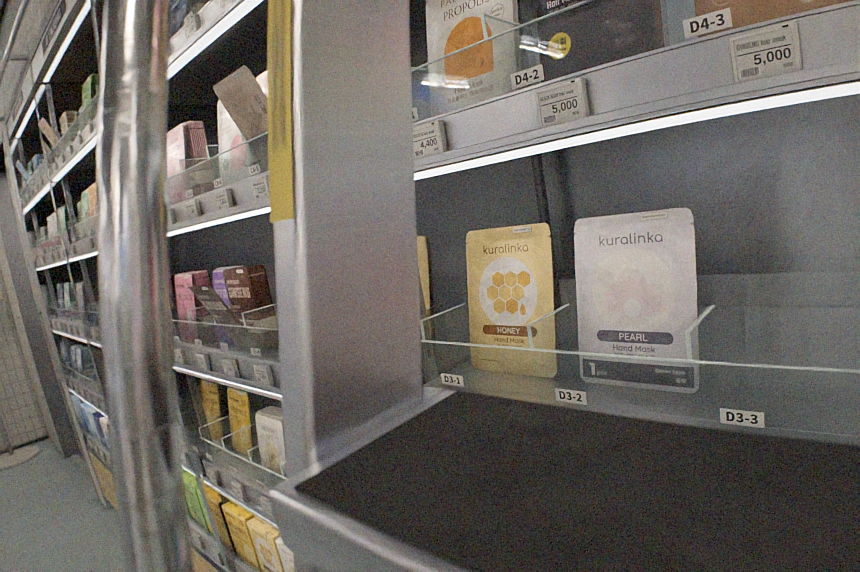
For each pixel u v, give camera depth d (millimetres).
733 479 116
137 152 126
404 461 152
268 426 1068
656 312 532
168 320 135
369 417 183
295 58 163
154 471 127
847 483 104
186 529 136
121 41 123
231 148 846
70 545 2225
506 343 659
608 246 563
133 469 125
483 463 144
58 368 2456
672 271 519
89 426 2435
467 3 602
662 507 111
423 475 142
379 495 135
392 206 193
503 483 132
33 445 3668
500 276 660
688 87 381
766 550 91
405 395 196
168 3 134
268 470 1049
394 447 162
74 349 2366
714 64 365
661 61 389
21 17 1370
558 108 441
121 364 124
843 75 304
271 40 170
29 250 2362
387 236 191
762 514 101
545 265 617
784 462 118
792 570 85
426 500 129
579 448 143
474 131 516
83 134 1377
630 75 407
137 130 126
